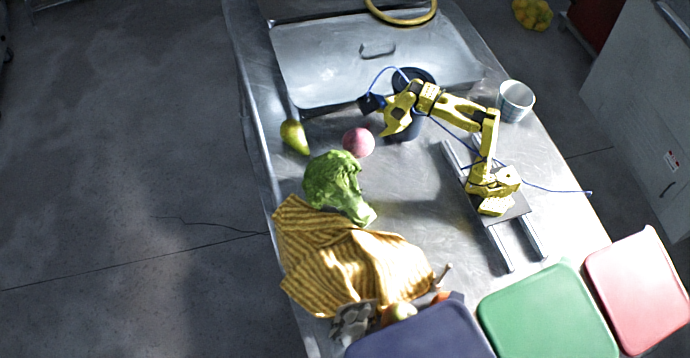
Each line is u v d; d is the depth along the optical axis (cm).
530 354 76.5
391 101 102.7
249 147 199.1
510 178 107.2
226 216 210.1
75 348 172.1
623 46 222.9
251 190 217.9
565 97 266.7
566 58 287.0
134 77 251.4
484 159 96.8
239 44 138.9
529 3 299.7
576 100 266.4
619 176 238.2
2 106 236.5
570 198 117.7
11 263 187.9
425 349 76.5
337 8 140.2
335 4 141.5
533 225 110.2
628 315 80.8
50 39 267.9
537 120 131.3
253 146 199.5
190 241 202.4
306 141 121.1
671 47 190.7
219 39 270.6
